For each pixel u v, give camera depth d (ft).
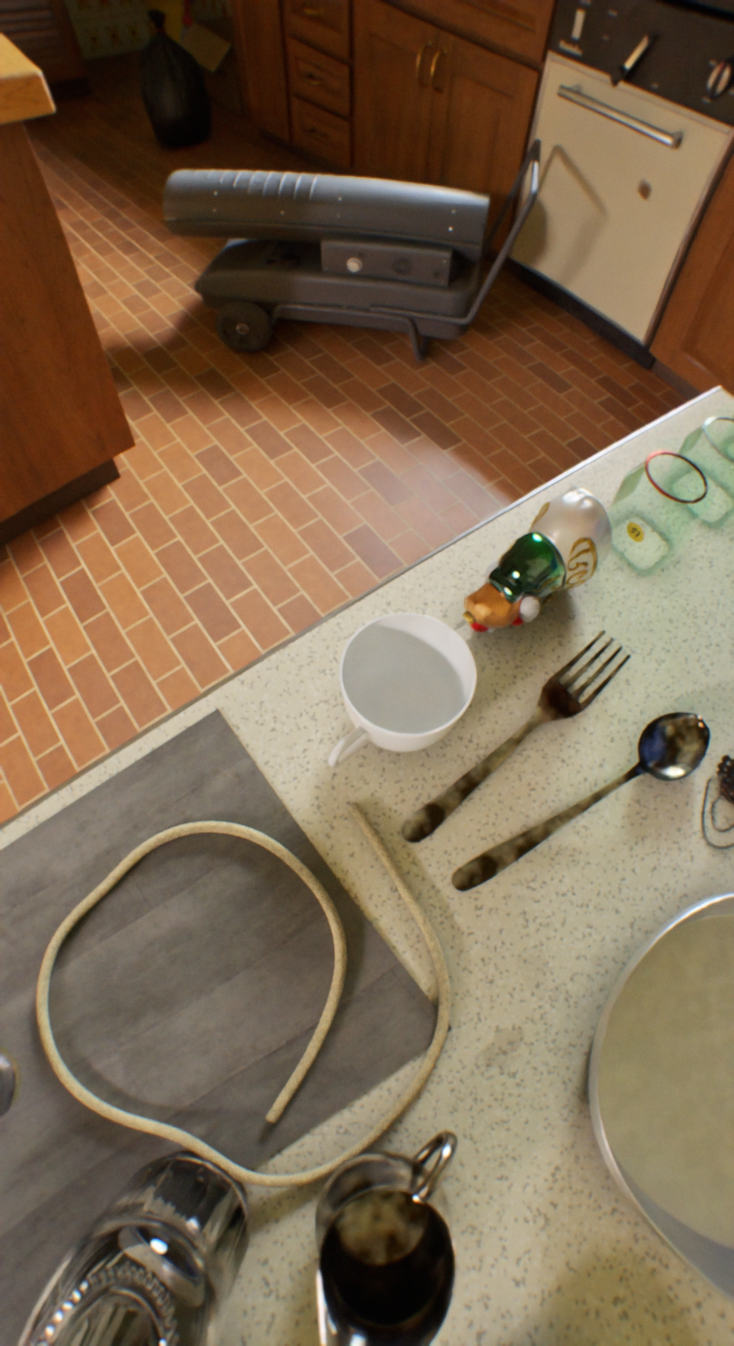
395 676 1.596
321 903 1.357
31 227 3.022
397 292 5.158
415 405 5.573
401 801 1.484
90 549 4.828
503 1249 1.050
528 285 6.599
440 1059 1.229
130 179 8.083
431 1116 1.172
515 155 5.294
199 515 4.974
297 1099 1.182
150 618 4.556
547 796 1.492
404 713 1.557
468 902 1.383
